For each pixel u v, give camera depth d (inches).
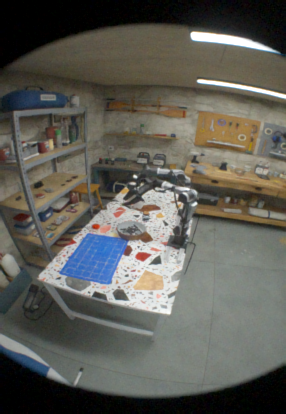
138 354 46.39
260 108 91.08
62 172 90.67
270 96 74.98
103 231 56.71
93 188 95.44
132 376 38.95
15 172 61.10
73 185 72.06
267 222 109.02
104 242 52.19
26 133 59.92
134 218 64.10
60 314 56.80
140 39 27.13
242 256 91.25
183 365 43.05
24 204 56.36
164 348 48.87
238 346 48.47
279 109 88.18
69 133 66.89
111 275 42.00
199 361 44.23
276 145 100.46
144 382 37.26
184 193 42.47
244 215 110.53
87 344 47.78
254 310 62.16
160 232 58.20
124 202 73.43
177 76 65.79
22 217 63.76
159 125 110.93
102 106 106.72
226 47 26.98
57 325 52.47
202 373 40.10
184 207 64.52
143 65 50.30
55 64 42.60
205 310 63.27
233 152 111.63
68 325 53.29
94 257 46.70
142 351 47.50
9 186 59.93
